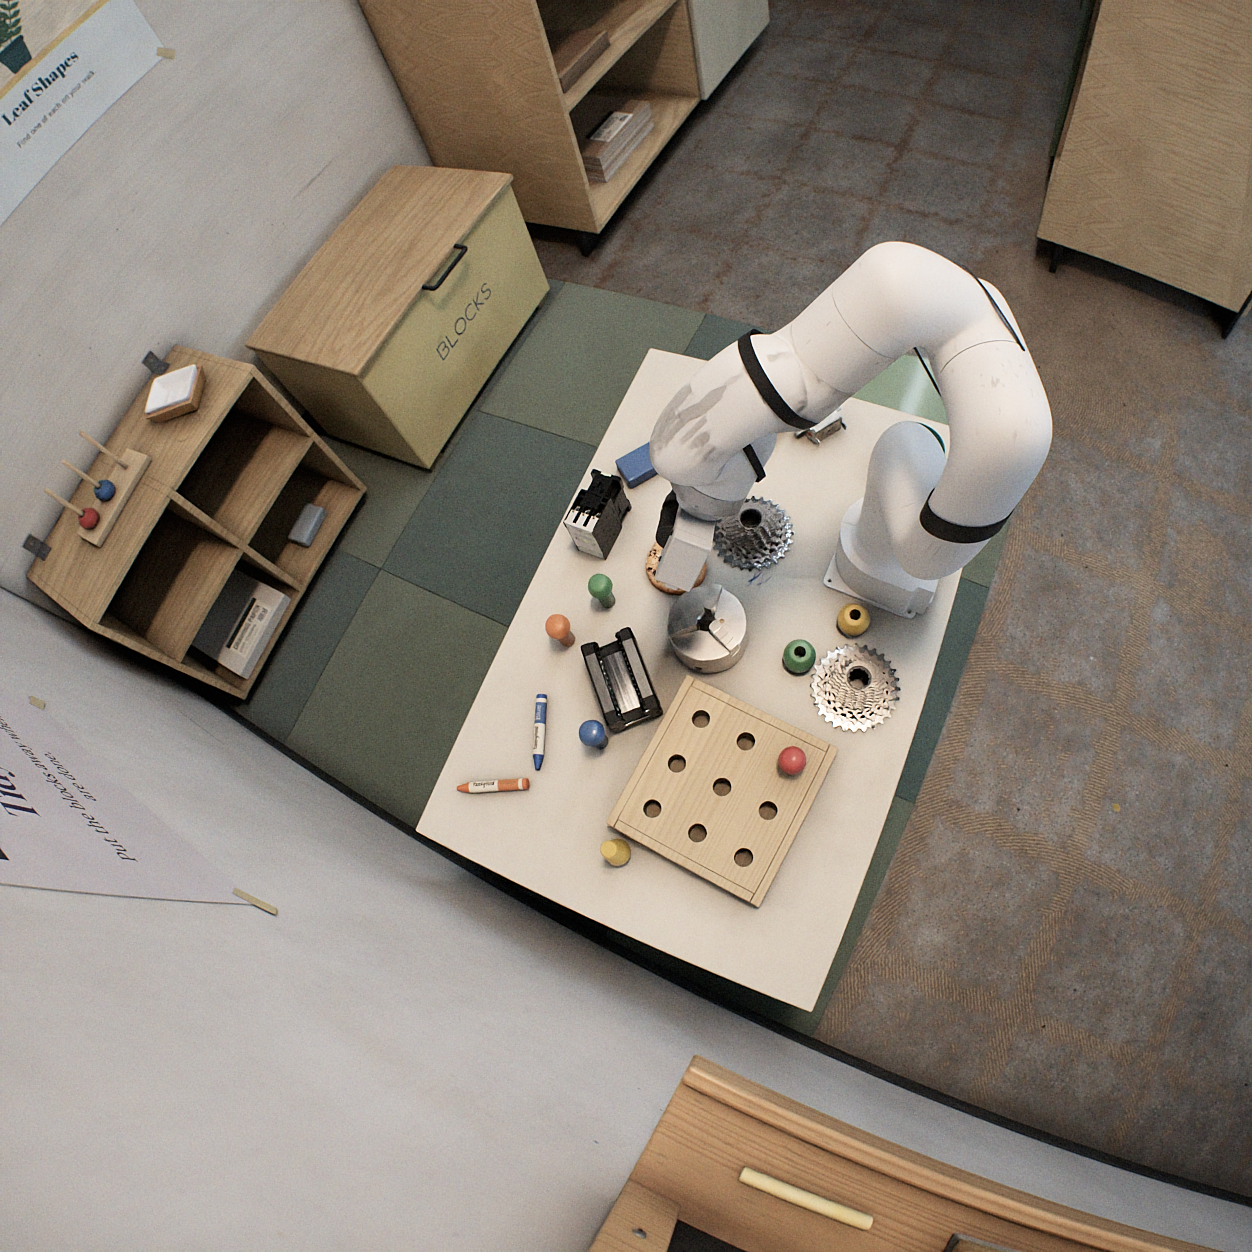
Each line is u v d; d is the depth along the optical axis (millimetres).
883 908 1263
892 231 1808
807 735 872
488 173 1543
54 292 1075
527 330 1883
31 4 758
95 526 1199
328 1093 344
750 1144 358
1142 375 1531
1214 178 1184
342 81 1428
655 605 999
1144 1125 1017
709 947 836
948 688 1375
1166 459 1449
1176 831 1193
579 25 1658
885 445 720
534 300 1844
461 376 1705
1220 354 1513
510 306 1763
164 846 557
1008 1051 1126
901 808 1315
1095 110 1218
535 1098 477
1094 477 1468
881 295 485
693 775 880
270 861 709
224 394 1270
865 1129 738
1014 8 2172
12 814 413
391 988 555
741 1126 362
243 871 628
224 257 1391
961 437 516
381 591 1679
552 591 1034
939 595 933
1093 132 1268
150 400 1250
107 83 963
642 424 1105
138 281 1229
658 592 1005
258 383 1317
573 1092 521
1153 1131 1008
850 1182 340
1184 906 1142
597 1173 400
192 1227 193
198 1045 315
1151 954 1127
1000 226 1760
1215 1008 1061
